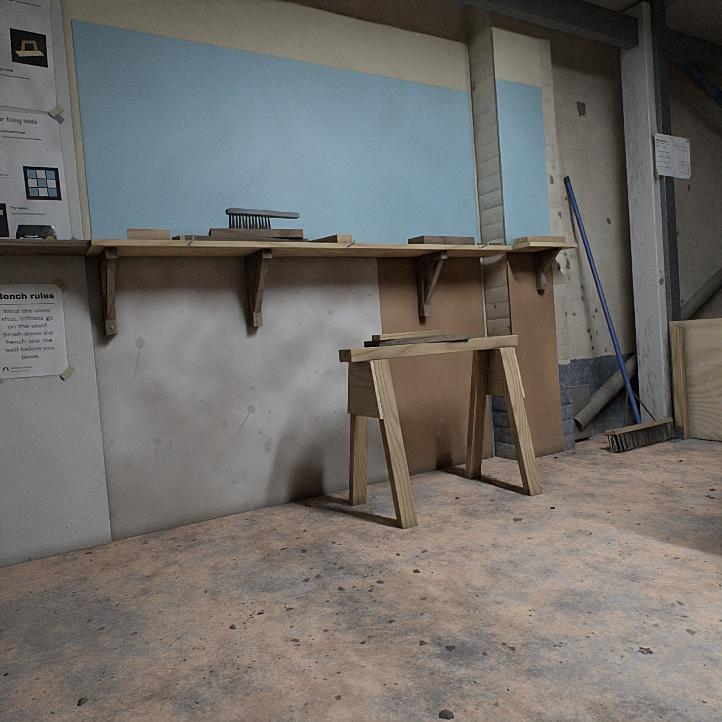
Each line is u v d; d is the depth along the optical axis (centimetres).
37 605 157.2
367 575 160.2
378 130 261.3
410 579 155.7
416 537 187.5
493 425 296.4
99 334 204.8
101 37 205.1
